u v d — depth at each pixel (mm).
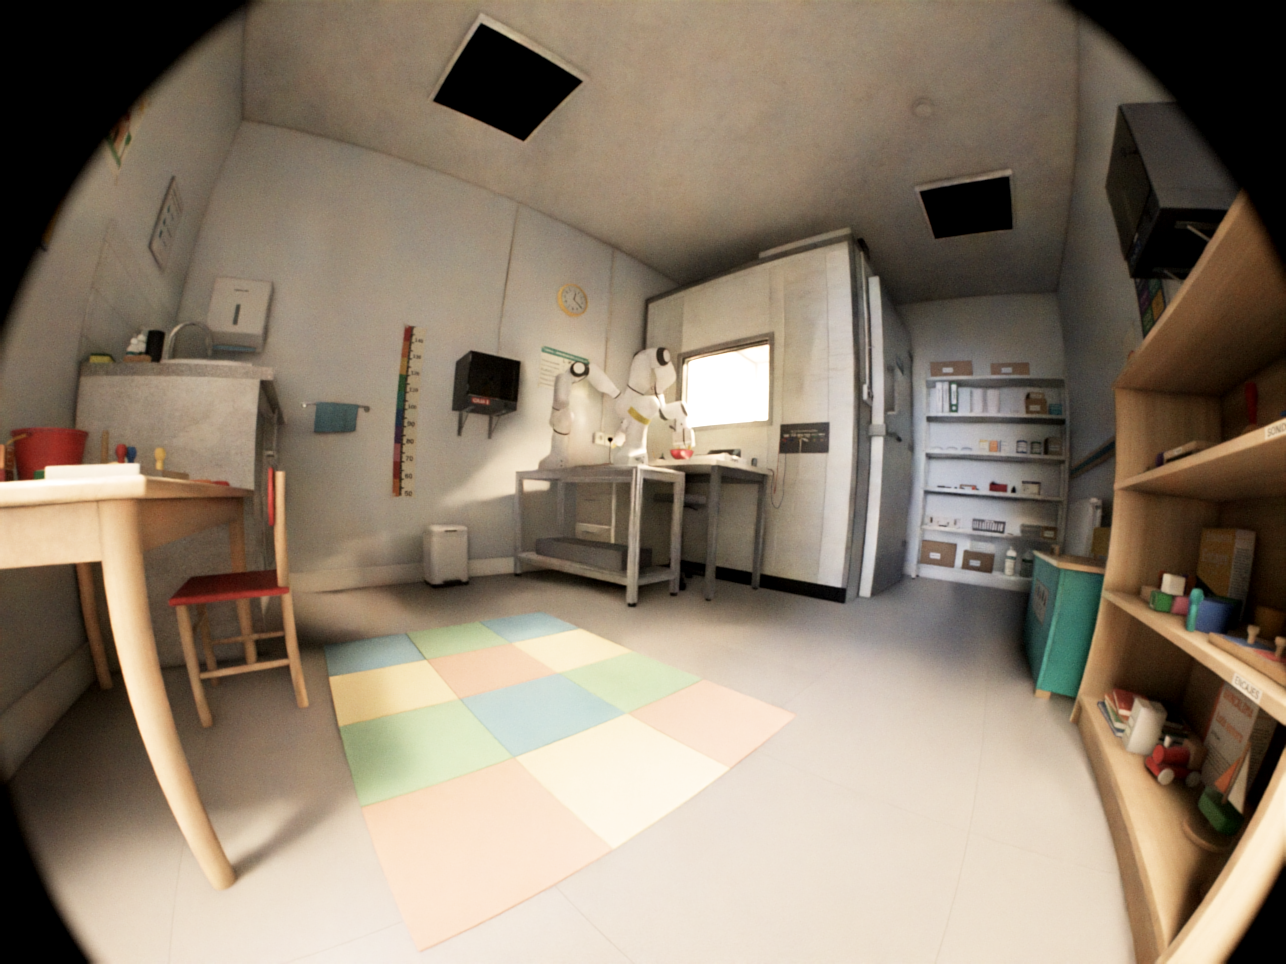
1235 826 186
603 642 1426
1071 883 336
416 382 2014
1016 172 1270
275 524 693
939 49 768
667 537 3007
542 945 352
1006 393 2648
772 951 353
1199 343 340
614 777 694
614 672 1174
